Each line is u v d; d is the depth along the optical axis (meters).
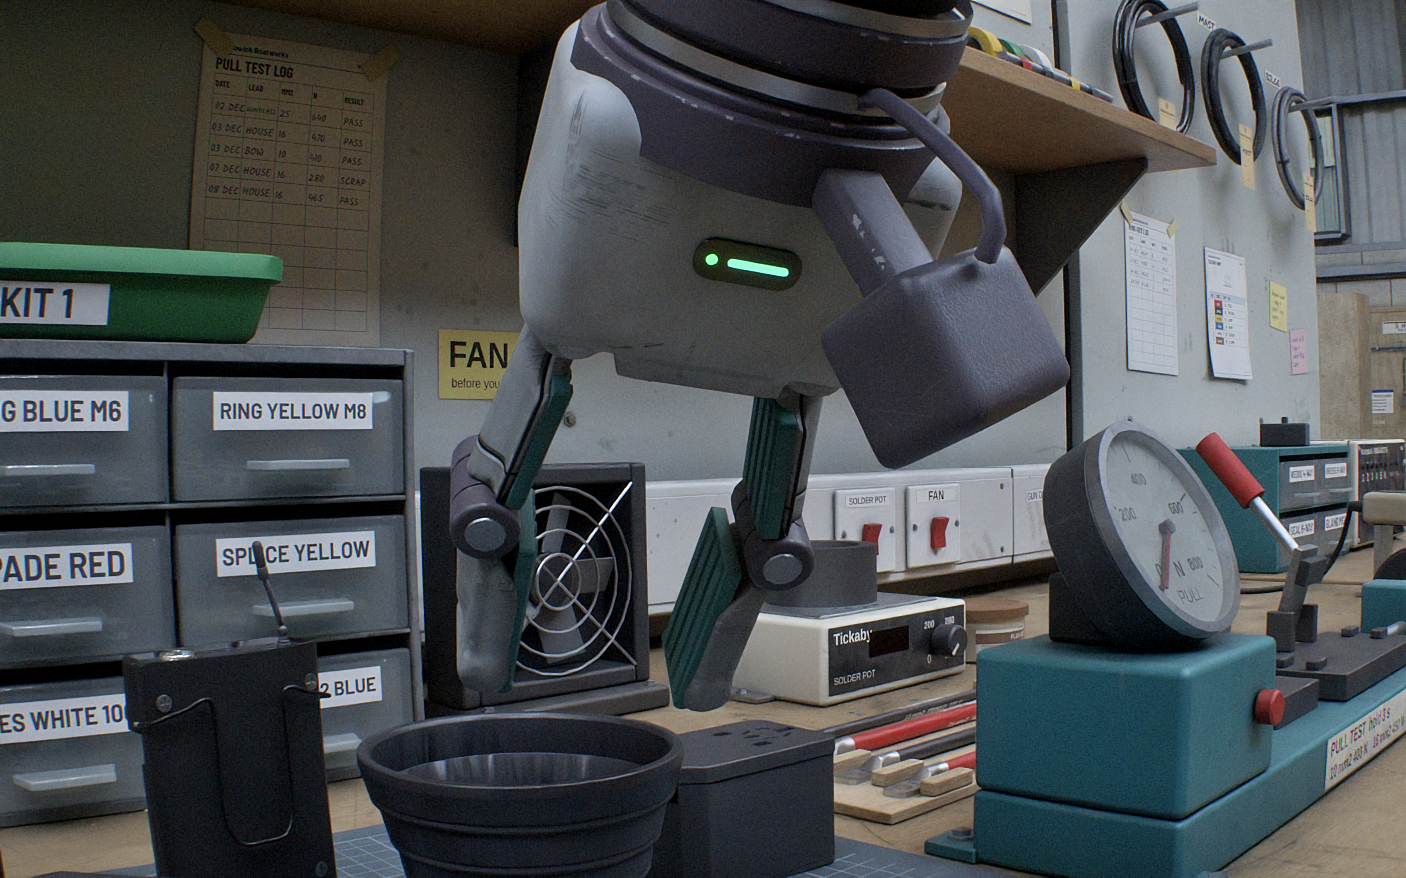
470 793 0.309
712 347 0.231
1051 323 1.522
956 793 0.571
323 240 0.838
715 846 0.437
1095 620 0.455
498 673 0.284
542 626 0.764
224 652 0.367
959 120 1.204
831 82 0.202
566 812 0.315
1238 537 1.468
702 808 0.435
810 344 0.235
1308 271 2.186
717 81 0.202
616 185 0.209
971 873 0.462
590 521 0.806
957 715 0.699
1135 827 0.436
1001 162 1.396
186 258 0.520
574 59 0.217
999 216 0.180
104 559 0.497
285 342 0.817
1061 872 0.456
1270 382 2.034
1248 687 0.464
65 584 0.482
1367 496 1.208
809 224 0.221
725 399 1.127
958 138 1.281
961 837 0.495
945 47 0.209
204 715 0.346
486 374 0.942
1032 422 1.488
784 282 0.226
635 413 1.051
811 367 0.238
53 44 0.680
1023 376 0.182
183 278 0.524
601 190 0.209
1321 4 9.378
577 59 0.215
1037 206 1.447
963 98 1.121
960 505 1.268
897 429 0.186
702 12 0.195
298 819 0.372
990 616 0.924
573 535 0.760
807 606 0.846
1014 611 0.930
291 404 0.570
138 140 0.732
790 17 0.193
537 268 0.219
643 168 0.208
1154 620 0.447
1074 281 1.581
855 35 0.196
